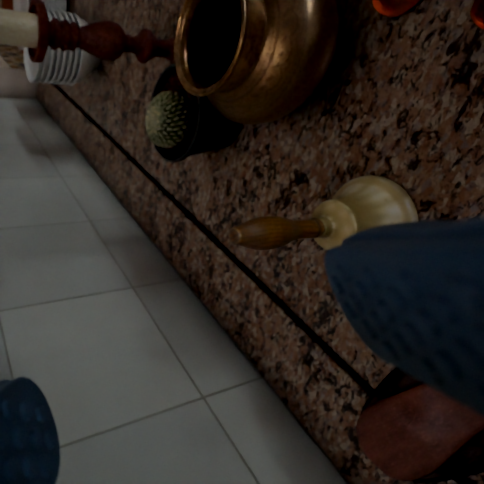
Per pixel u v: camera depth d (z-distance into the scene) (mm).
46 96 1316
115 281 619
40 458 59
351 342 386
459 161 295
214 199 560
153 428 419
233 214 526
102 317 547
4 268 601
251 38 320
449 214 304
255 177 485
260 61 333
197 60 399
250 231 286
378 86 344
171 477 379
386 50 336
